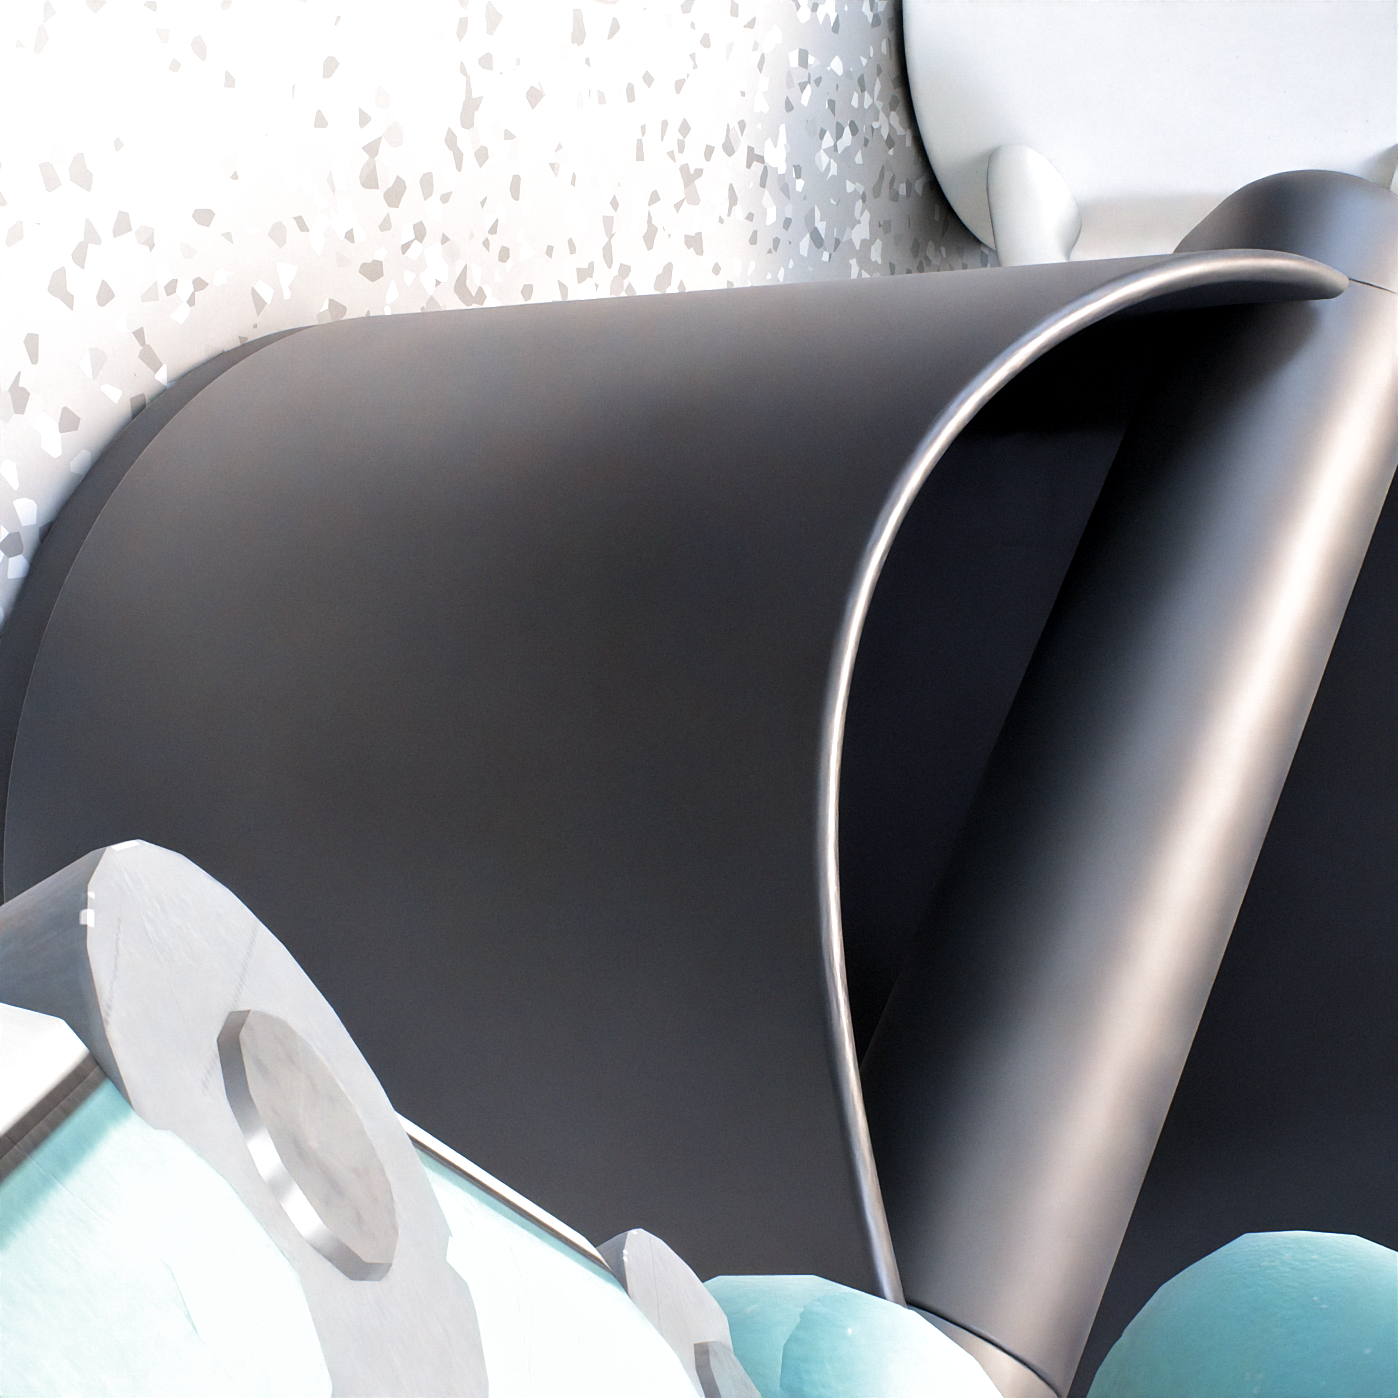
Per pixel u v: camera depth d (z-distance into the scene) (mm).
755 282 321
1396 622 246
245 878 198
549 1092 178
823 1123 162
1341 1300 109
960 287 196
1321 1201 249
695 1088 169
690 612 177
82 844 211
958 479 259
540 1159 180
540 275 284
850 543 172
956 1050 180
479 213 274
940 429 176
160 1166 51
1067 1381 176
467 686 186
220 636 205
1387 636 248
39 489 227
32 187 222
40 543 227
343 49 253
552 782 179
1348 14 303
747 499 180
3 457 223
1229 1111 257
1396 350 212
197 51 237
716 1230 170
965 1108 177
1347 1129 251
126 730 209
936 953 187
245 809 198
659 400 195
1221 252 195
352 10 254
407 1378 58
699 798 170
